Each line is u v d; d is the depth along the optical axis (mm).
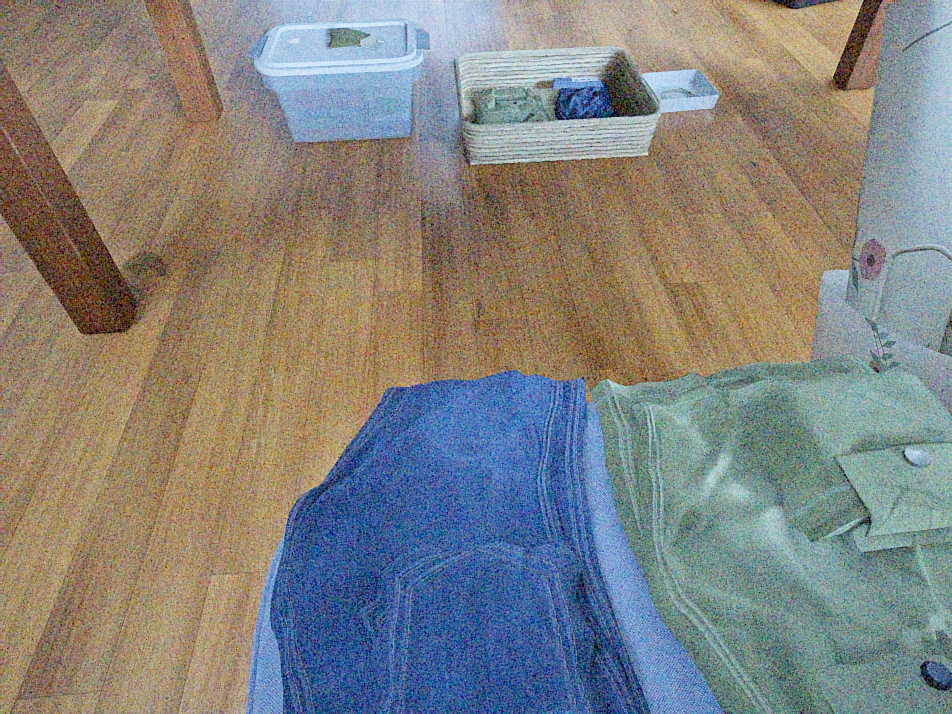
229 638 790
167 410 1043
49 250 1032
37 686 758
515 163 1563
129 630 800
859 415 372
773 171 1512
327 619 323
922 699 288
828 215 1384
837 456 352
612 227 1371
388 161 1580
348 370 1097
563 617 294
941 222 575
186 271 1293
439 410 409
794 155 1560
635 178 1504
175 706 739
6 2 2420
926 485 336
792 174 1501
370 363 1107
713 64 1936
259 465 965
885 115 577
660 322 1164
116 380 1091
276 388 1071
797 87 1815
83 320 1143
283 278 1272
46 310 1218
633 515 375
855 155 1553
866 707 288
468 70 1784
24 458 983
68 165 1591
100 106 1814
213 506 918
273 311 1205
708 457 379
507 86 1819
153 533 891
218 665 769
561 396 438
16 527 902
